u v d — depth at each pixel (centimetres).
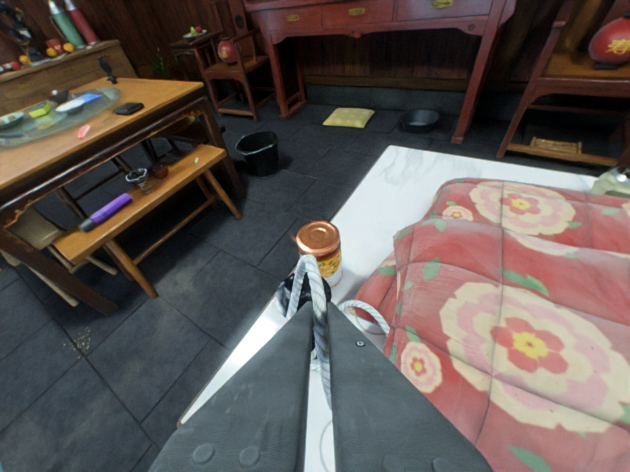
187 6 300.3
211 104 347.8
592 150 168.5
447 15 153.5
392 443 6.1
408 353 27.3
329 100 282.1
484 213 41.5
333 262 39.5
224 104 339.7
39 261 107.2
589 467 20.9
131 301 143.8
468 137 200.6
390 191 60.5
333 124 245.7
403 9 162.7
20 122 133.0
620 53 124.6
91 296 128.5
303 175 201.5
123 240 181.3
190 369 113.4
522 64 181.8
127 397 109.6
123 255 123.5
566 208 40.1
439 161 65.3
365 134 228.7
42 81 239.0
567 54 155.7
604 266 29.6
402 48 214.0
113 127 113.0
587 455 20.9
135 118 118.9
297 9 196.4
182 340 123.3
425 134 213.2
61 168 104.7
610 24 126.5
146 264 161.7
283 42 239.8
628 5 134.8
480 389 24.3
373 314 33.2
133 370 117.1
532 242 33.0
